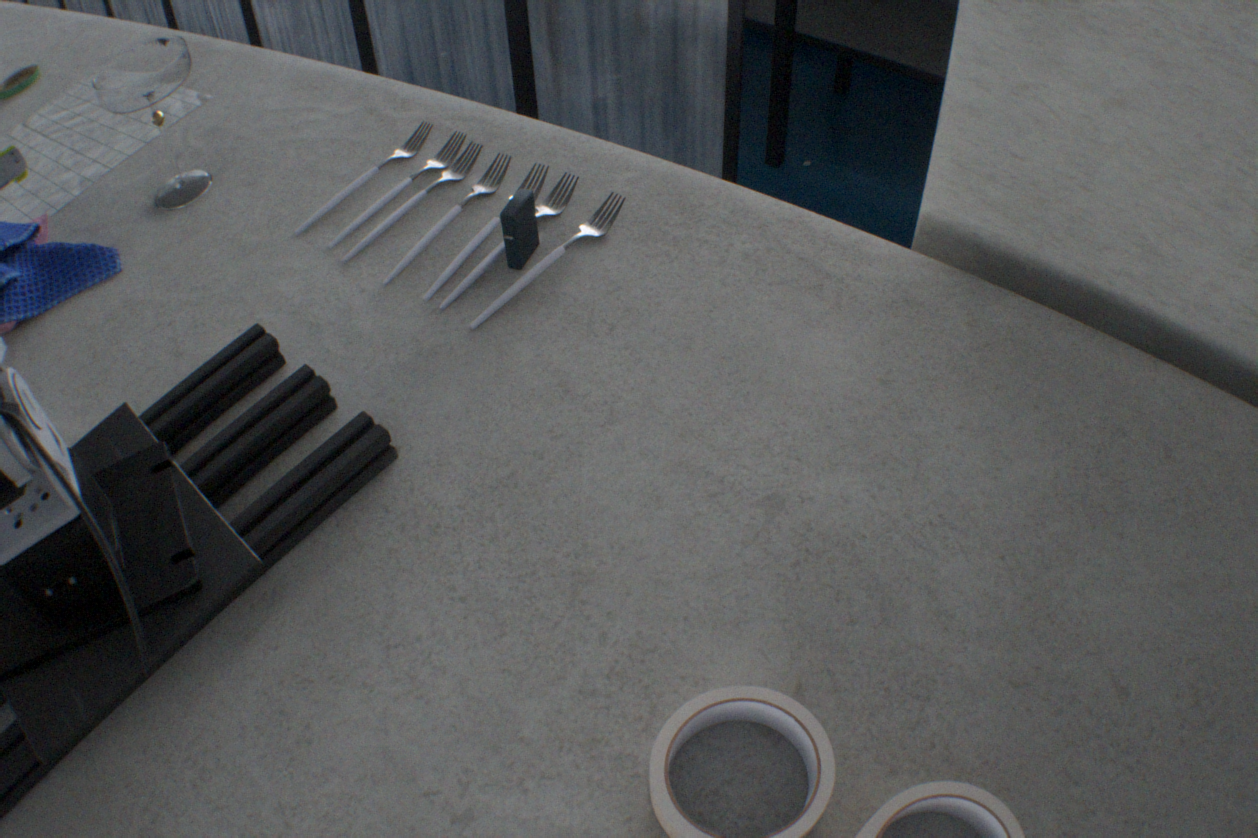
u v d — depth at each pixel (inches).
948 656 19.49
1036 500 22.25
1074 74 23.83
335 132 34.92
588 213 30.48
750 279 28.08
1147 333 28.27
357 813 17.32
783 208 30.39
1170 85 21.96
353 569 21.49
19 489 16.39
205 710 18.79
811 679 19.34
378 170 32.42
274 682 19.36
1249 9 18.62
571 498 22.79
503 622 20.51
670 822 16.18
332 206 31.19
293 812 17.23
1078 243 27.81
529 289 28.02
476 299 27.80
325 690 19.28
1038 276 29.73
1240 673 18.28
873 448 23.64
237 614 20.54
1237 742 17.01
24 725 16.59
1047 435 23.71
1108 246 27.11
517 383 25.39
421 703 19.16
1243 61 19.81
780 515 22.29
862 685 19.17
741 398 24.92
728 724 18.72
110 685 17.55
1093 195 26.24
